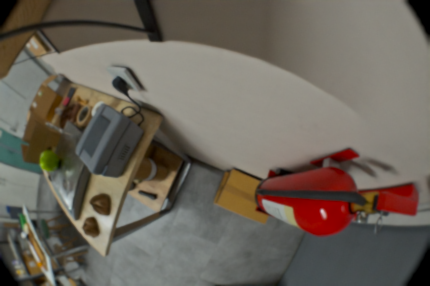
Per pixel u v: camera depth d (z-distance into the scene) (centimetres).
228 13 9.2
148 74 24.9
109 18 11.4
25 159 20.4
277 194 27.8
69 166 34.4
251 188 78.9
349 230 52.3
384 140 9.9
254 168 65.3
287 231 105.0
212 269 96.5
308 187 20.1
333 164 21.9
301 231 103.4
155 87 29.4
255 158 49.1
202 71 19.0
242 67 15.4
